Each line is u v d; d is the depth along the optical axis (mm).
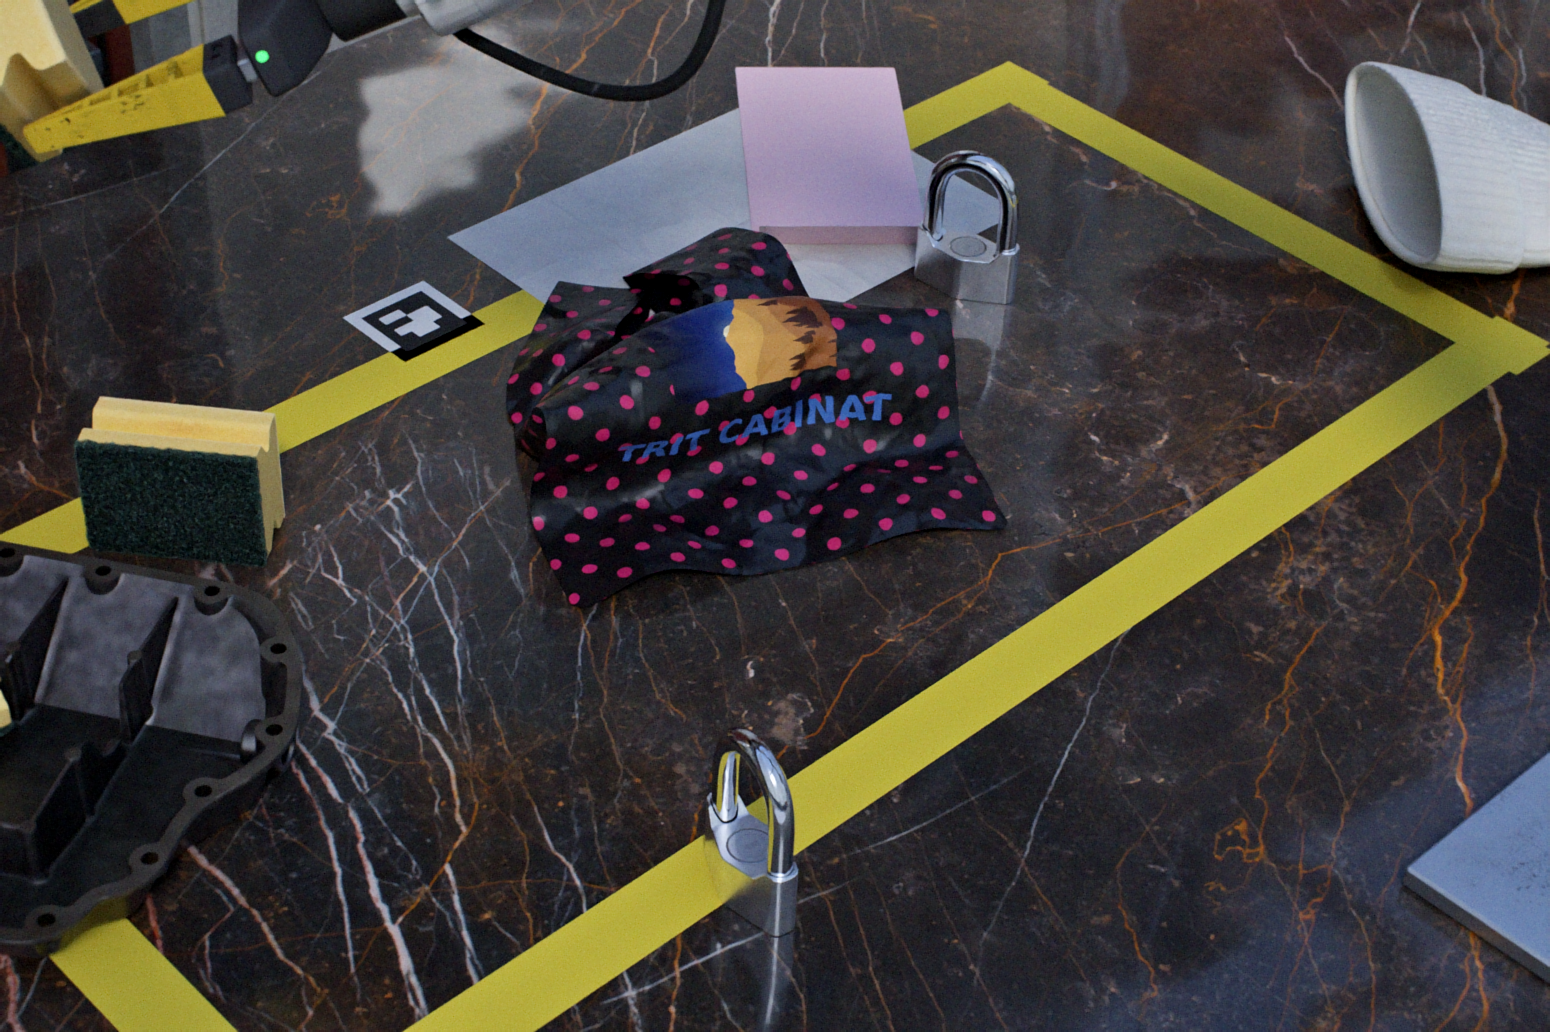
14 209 1656
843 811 1273
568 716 1318
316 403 1511
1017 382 1552
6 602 1325
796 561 1414
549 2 1890
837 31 1873
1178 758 1311
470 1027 1162
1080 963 1204
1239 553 1437
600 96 1111
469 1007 1170
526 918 1213
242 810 1253
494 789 1276
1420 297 1637
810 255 1648
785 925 1207
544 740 1304
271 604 1308
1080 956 1207
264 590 1383
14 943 1134
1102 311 1613
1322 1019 1184
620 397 1401
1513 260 1593
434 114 1764
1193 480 1485
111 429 1386
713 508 1441
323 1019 1162
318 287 1601
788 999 1181
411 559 1407
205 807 1202
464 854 1242
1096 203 1708
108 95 1095
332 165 1710
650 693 1333
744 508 1438
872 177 1715
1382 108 1751
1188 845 1264
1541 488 1492
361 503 1442
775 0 1905
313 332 1565
